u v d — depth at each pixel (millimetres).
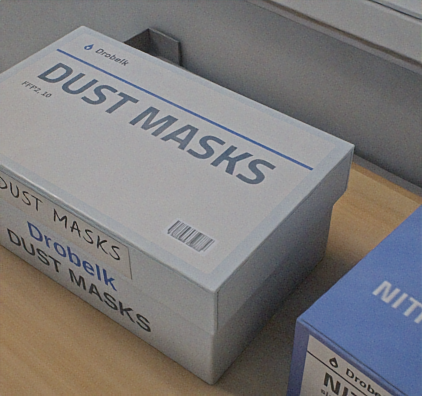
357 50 488
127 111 420
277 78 554
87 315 426
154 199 367
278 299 420
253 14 535
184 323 369
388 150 517
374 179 511
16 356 405
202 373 389
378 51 477
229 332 376
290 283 425
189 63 617
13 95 431
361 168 519
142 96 430
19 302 433
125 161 388
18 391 389
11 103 425
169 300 355
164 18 607
